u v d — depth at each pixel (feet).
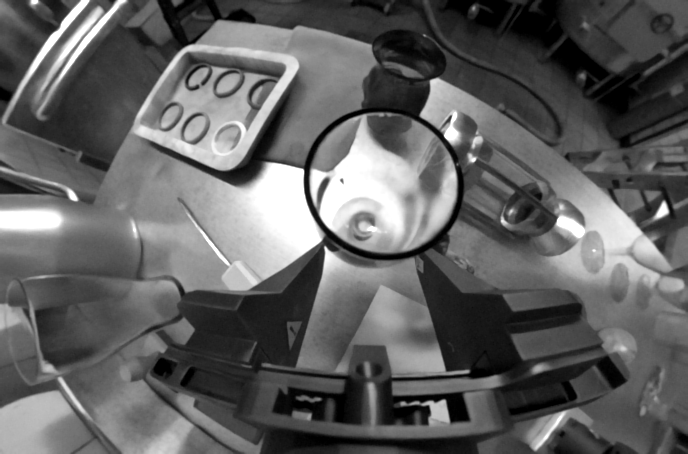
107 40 1.086
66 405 0.360
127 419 0.456
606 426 0.514
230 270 0.629
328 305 0.662
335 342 0.647
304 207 0.701
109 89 1.375
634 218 2.417
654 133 2.496
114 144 1.727
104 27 0.903
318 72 0.750
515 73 3.853
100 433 0.351
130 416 0.473
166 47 4.511
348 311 0.657
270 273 0.681
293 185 0.711
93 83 1.197
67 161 2.034
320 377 0.186
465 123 0.447
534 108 3.727
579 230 0.443
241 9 3.972
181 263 0.700
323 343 0.649
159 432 0.496
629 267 0.606
